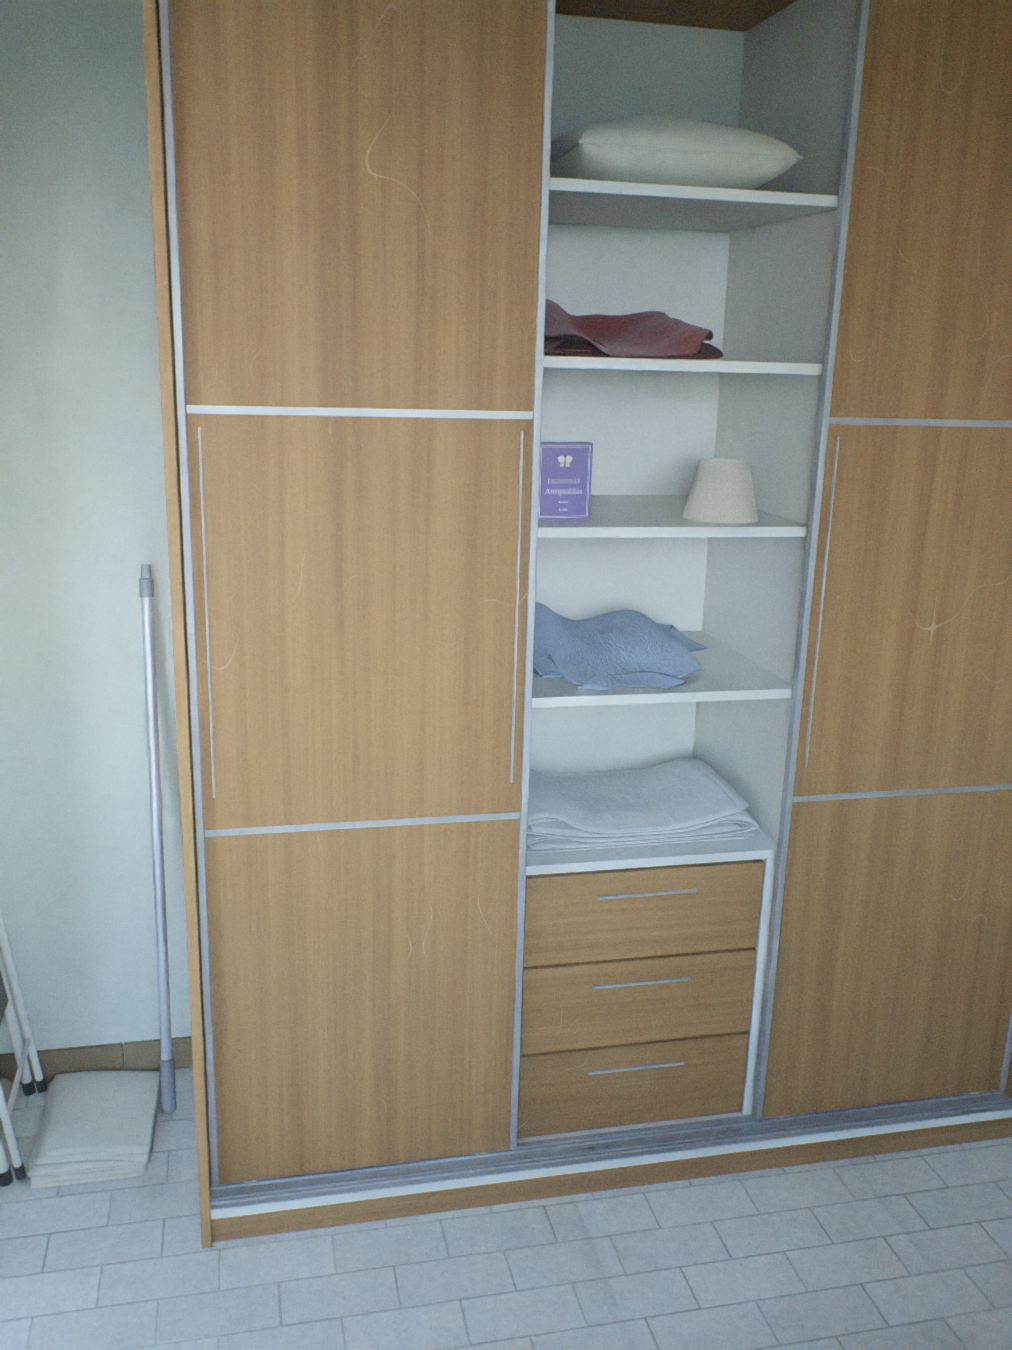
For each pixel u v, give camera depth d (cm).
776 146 197.1
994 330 208.3
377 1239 219.4
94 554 236.9
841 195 196.4
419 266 184.3
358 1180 222.1
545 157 183.7
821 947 234.7
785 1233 223.9
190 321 179.1
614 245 241.3
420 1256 215.6
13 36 210.7
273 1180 221.3
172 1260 212.9
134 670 244.6
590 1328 200.8
